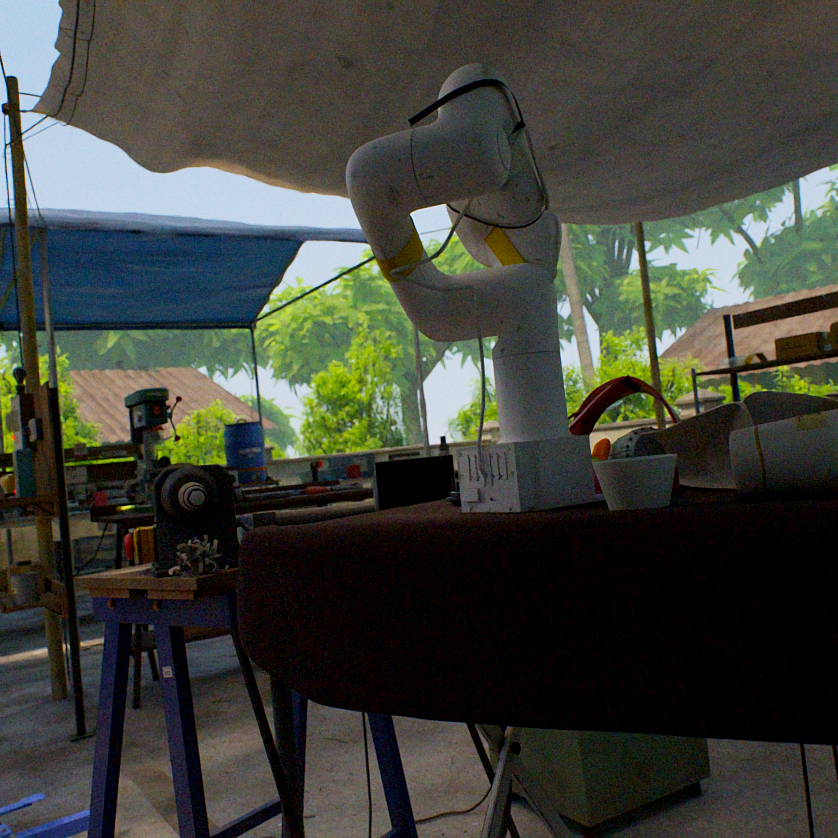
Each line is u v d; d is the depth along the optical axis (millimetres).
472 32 2185
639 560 701
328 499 4065
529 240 1042
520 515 802
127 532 4035
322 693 932
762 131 2958
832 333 4471
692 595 676
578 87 2437
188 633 3843
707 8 2044
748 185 3711
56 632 3886
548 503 915
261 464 8655
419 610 837
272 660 978
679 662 683
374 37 2249
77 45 2963
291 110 2721
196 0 2285
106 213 6942
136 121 3248
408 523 864
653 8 2034
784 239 23472
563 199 3950
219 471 1437
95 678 4233
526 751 2152
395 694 864
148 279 7891
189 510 1380
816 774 2234
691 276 21337
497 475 933
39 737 3302
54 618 3886
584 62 2298
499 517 807
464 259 22017
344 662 905
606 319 22916
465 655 805
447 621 816
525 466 915
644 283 6068
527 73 2400
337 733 2978
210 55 2464
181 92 2734
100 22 2706
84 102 3418
